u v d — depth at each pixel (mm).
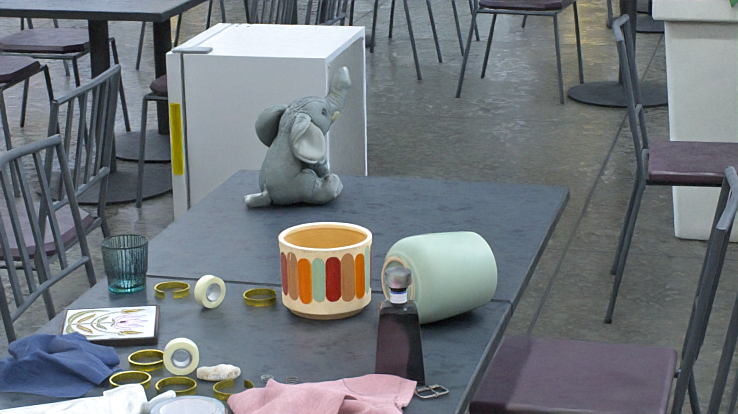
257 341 2702
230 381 2512
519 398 3167
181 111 4530
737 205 3032
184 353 2655
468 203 3459
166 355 2553
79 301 2903
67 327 2743
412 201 3480
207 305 2849
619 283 4823
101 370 2545
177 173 4582
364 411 2281
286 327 2763
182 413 2355
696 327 2967
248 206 3446
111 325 2749
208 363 2611
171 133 4552
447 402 2448
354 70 4743
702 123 5473
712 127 5470
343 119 4636
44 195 3585
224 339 2713
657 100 7608
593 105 7613
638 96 5097
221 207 3457
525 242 3194
